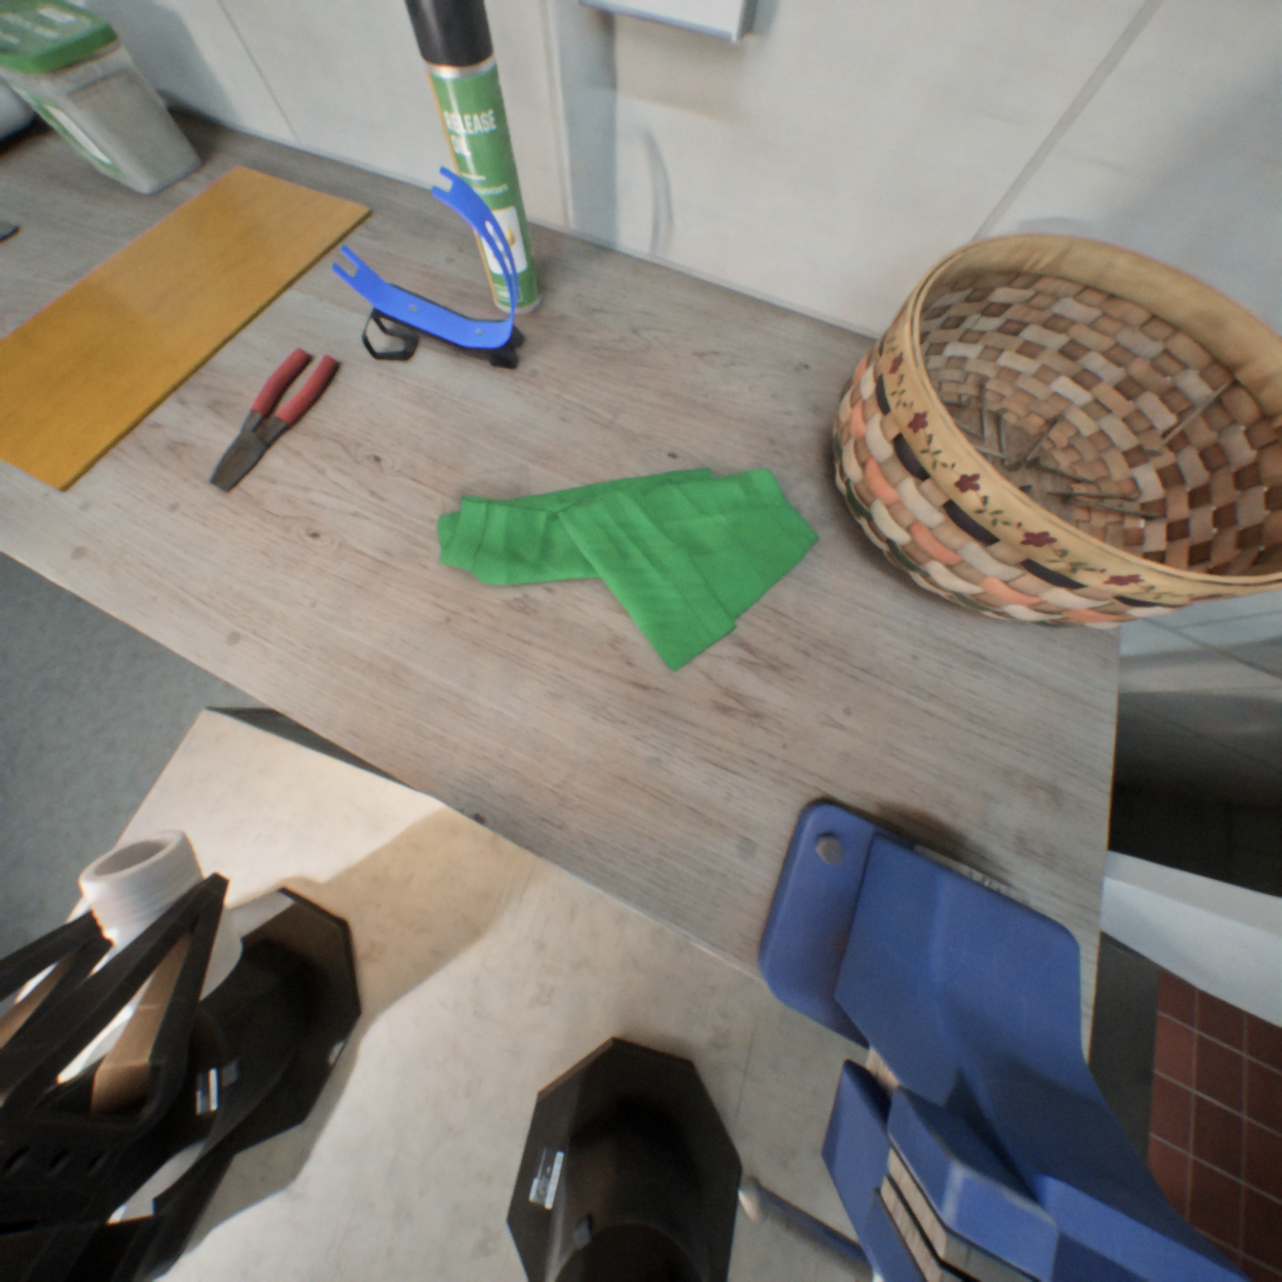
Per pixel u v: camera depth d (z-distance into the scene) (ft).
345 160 1.505
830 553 0.999
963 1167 0.351
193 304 1.233
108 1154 0.323
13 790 3.431
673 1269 0.739
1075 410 1.014
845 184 0.971
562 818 0.801
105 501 1.017
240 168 1.468
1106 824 0.809
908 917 0.603
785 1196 0.961
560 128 1.127
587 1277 0.734
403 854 1.188
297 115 1.424
